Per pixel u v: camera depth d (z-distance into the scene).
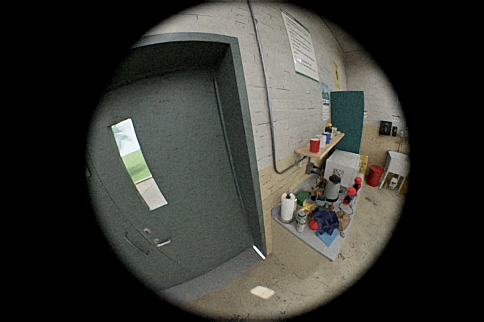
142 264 0.517
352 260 0.742
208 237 0.895
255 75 0.476
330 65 1.024
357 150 1.060
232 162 0.808
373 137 1.740
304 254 0.641
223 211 0.921
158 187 0.569
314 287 0.660
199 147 0.678
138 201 0.499
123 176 0.423
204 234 0.861
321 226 0.641
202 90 0.586
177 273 0.759
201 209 0.790
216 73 0.554
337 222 0.587
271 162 0.702
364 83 1.446
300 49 0.605
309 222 0.682
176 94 0.508
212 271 1.039
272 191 0.795
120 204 0.419
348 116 1.027
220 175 0.819
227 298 0.708
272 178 0.752
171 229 0.668
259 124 0.571
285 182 0.871
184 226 0.731
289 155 0.805
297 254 0.724
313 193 1.008
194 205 0.748
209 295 0.729
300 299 0.583
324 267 0.836
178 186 0.651
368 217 1.153
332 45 1.036
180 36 0.235
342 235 0.524
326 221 0.632
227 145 0.750
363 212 1.284
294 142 0.805
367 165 2.047
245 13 0.310
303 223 0.621
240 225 1.105
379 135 1.587
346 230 0.552
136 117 0.411
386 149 1.501
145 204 0.543
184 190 0.681
